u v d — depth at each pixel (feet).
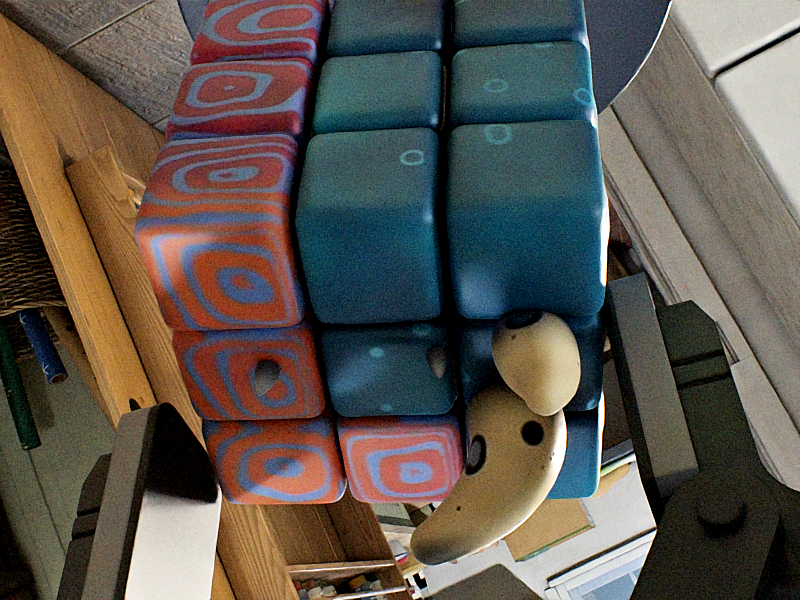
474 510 0.503
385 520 13.386
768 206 6.498
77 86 7.662
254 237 0.481
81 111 7.481
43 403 9.079
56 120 6.958
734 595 0.394
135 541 0.517
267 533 5.917
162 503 0.552
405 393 0.542
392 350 0.524
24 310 8.099
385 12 0.585
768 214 6.595
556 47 0.543
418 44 0.565
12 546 8.765
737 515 0.410
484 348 0.519
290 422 0.569
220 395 0.551
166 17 7.790
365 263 0.488
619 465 16.349
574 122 0.501
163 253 0.491
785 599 0.413
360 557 8.003
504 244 0.475
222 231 0.481
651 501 0.453
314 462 0.582
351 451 0.575
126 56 7.996
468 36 0.563
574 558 17.601
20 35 7.117
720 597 0.395
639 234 8.399
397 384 0.538
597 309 0.499
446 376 0.535
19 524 8.907
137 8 7.587
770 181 6.237
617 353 0.495
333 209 0.477
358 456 0.576
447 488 0.590
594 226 0.467
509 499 0.503
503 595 17.727
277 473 0.590
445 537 0.505
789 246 6.496
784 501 0.432
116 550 0.516
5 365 8.623
